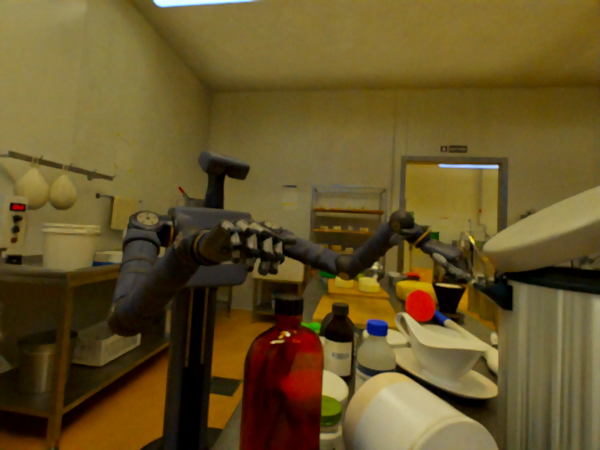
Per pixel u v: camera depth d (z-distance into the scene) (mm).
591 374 299
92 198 2508
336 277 1550
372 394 337
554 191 3841
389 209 4124
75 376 1831
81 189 2397
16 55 1879
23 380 1628
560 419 315
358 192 4110
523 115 3957
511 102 3990
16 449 1489
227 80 4232
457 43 3160
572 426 307
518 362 361
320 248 1135
